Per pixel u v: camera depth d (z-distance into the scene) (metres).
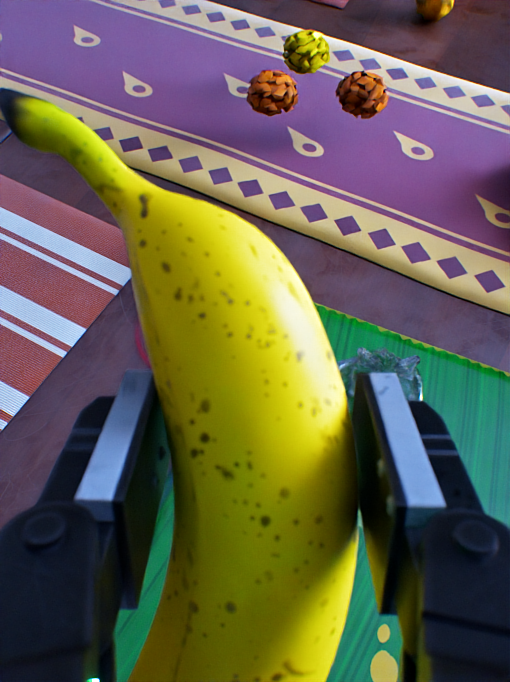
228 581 0.095
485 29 0.656
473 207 0.505
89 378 0.405
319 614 0.098
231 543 0.094
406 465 0.086
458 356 0.424
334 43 0.629
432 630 0.062
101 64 0.595
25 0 0.652
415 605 0.075
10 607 0.064
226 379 0.091
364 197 0.507
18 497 0.360
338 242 0.478
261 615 0.095
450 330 0.438
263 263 0.095
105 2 0.655
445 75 0.605
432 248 0.478
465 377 0.414
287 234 0.483
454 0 0.686
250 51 0.615
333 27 0.647
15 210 0.484
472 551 0.069
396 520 0.080
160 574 0.338
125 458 0.087
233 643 0.096
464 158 0.538
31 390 0.397
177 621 0.102
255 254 0.095
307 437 0.093
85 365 0.411
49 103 0.101
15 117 0.100
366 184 0.515
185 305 0.092
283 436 0.091
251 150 0.534
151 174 0.515
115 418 0.096
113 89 0.574
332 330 0.432
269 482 0.092
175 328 0.093
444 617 0.063
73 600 0.065
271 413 0.091
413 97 0.583
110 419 0.096
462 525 0.072
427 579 0.067
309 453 0.093
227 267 0.092
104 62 0.597
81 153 0.100
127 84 0.579
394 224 0.491
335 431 0.097
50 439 0.381
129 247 0.099
